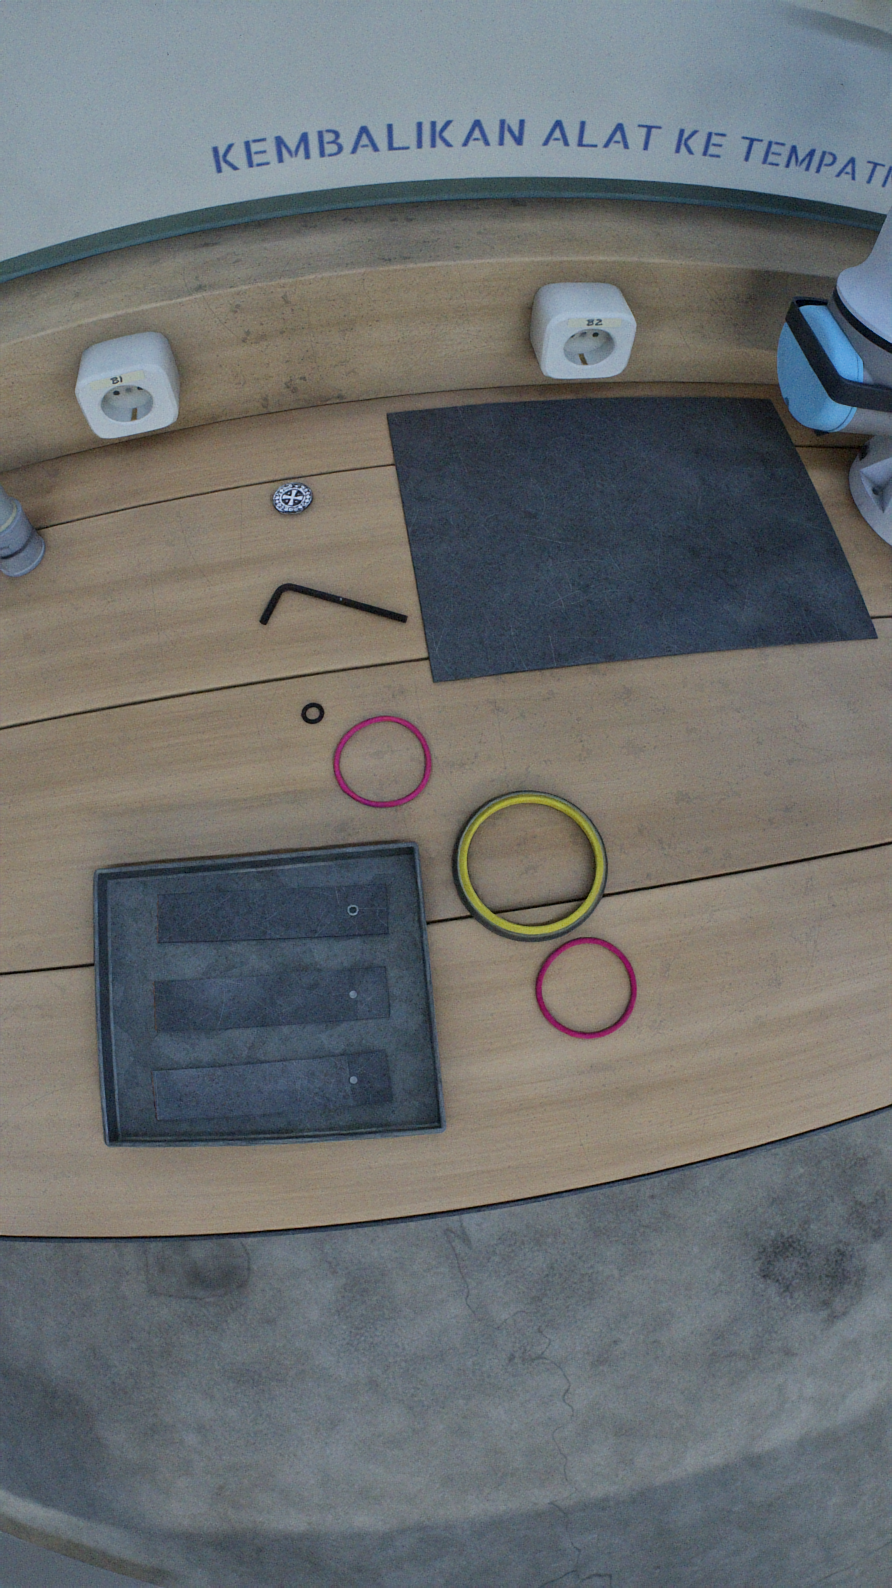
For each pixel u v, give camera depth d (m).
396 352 0.585
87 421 0.541
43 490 0.610
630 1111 0.471
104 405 0.538
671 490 0.604
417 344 0.579
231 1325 1.180
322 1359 1.165
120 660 0.559
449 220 0.522
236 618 0.569
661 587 0.575
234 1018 0.480
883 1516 1.012
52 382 0.538
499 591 0.572
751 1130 0.466
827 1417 1.103
